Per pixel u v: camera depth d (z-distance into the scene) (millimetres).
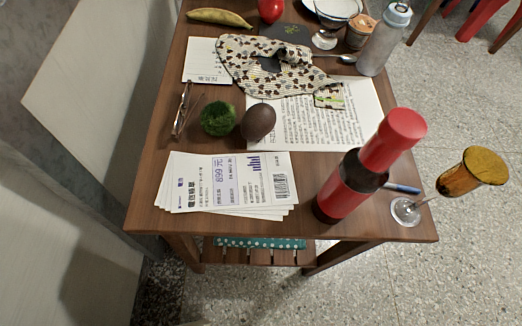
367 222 453
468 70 1834
